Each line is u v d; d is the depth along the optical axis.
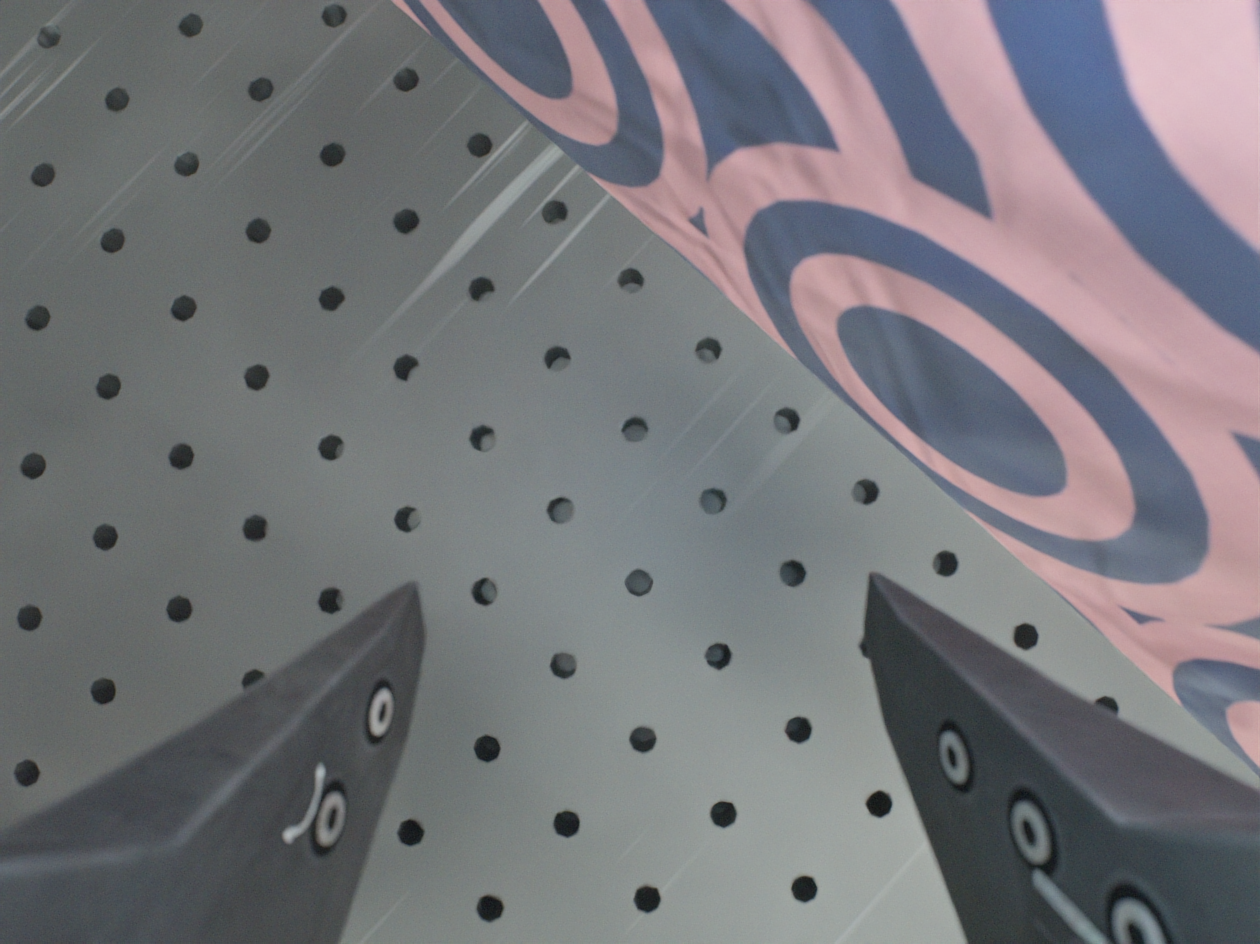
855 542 0.203
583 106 0.176
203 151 0.210
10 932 0.054
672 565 0.203
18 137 0.211
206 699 0.200
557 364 0.218
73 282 0.208
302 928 0.091
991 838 0.091
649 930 0.196
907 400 0.174
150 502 0.204
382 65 0.212
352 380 0.206
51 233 0.209
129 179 0.210
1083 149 0.084
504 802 0.199
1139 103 0.075
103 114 0.211
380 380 0.206
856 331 0.165
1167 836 0.064
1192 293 0.089
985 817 0.092
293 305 0.207
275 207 0.209
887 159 0.111
